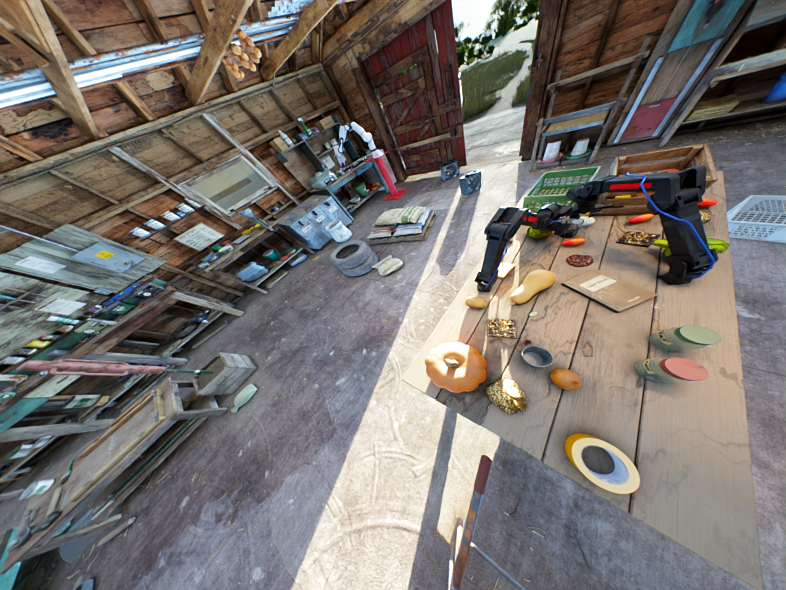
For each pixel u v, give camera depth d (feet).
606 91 7.109
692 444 1.380
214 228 9.212
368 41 8.420
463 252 7.021
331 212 11.061
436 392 2.176
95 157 6.389
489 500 3.025
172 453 5.659
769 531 2.180
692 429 1.421
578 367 1.886
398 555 2.980
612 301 2.120
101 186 6.652
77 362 4.153
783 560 2.062
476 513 2.013
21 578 4.776
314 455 4.312
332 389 5.227
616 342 1.911
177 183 7.720
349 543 3.242
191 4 5.685
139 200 7.184
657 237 2.446
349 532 3.327
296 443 4.619
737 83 5.826
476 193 9.529
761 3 4.586
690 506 1.233
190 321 8.821
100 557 4.460
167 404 5.262
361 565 3.042
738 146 5.870
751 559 1.073
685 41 5.406
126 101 6.208
